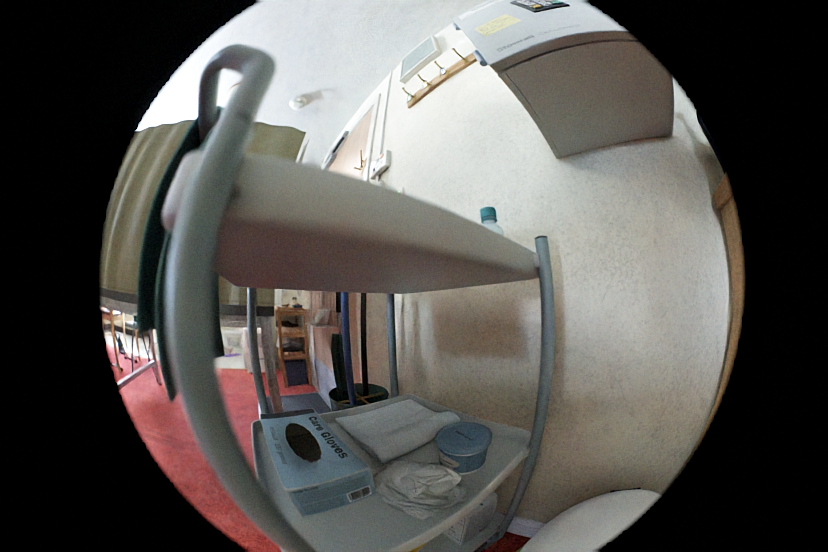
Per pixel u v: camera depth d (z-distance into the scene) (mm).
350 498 149
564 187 317
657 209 171
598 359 255
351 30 537
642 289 205
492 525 220
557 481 230
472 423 297
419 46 706
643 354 187
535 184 364
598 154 249
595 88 121
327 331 1249
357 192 103
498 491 326
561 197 324
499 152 426
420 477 182
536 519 206
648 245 194
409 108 732
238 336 2432
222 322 358
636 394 177
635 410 167
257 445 205
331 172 93
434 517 131
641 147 167
